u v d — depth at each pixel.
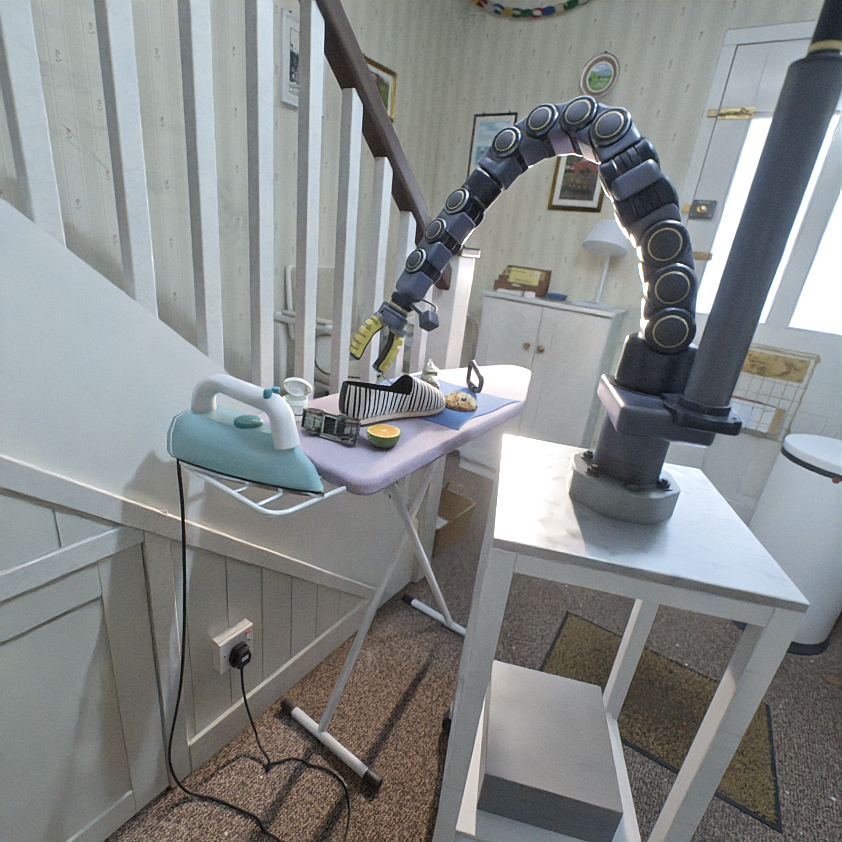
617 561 0.605
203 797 1.060
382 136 1.014
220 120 1.618
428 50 2.327
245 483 0.694
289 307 2.029
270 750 1.173
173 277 1.643
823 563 1.586
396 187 1.129
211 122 0.731
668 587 0.601
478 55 2.368
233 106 1.639
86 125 1.327
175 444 0.726
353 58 0.892
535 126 0.695
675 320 0.625
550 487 0.777
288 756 1.164
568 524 0.676
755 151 1.873
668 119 1.990
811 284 1.872
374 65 2.066
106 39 0.604
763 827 1.130
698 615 1.801
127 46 0.619
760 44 1.778
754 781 1.223
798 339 1.920
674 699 1.426
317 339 2.185
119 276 1.505
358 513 1.378
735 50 1.825
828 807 1.190
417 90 2.345
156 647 0.924
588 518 0.698
